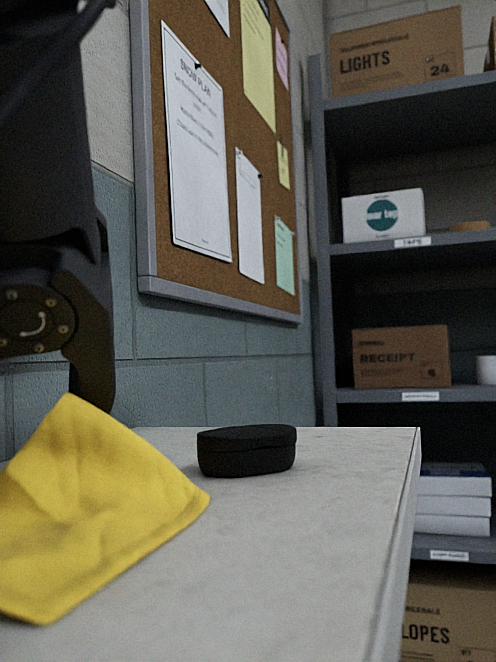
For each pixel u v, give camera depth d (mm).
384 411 1967
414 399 1486
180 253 741
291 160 1390
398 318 1962
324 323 1560
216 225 865
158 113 700
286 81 1373
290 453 359
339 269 1830
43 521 251
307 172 1635
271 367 1172
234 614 161
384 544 215
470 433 1882
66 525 237
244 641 145
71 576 186
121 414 606
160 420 691
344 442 466
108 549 210
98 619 161
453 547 1464
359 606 163
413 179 1959
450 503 1567
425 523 1585
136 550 212
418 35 1571
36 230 240
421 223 1585
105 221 318
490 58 1617
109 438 279
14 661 140
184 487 288
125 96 648
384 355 1616
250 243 1028
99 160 590
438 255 1634
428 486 1585
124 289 625
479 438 1873
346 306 2011
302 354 1455
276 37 1300
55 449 268
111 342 276
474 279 1891
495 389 1429
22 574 181
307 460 393
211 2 893
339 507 269
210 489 316
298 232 1402
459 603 1498
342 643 143
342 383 2013
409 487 308
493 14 1896
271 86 1232
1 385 441
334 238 2036
